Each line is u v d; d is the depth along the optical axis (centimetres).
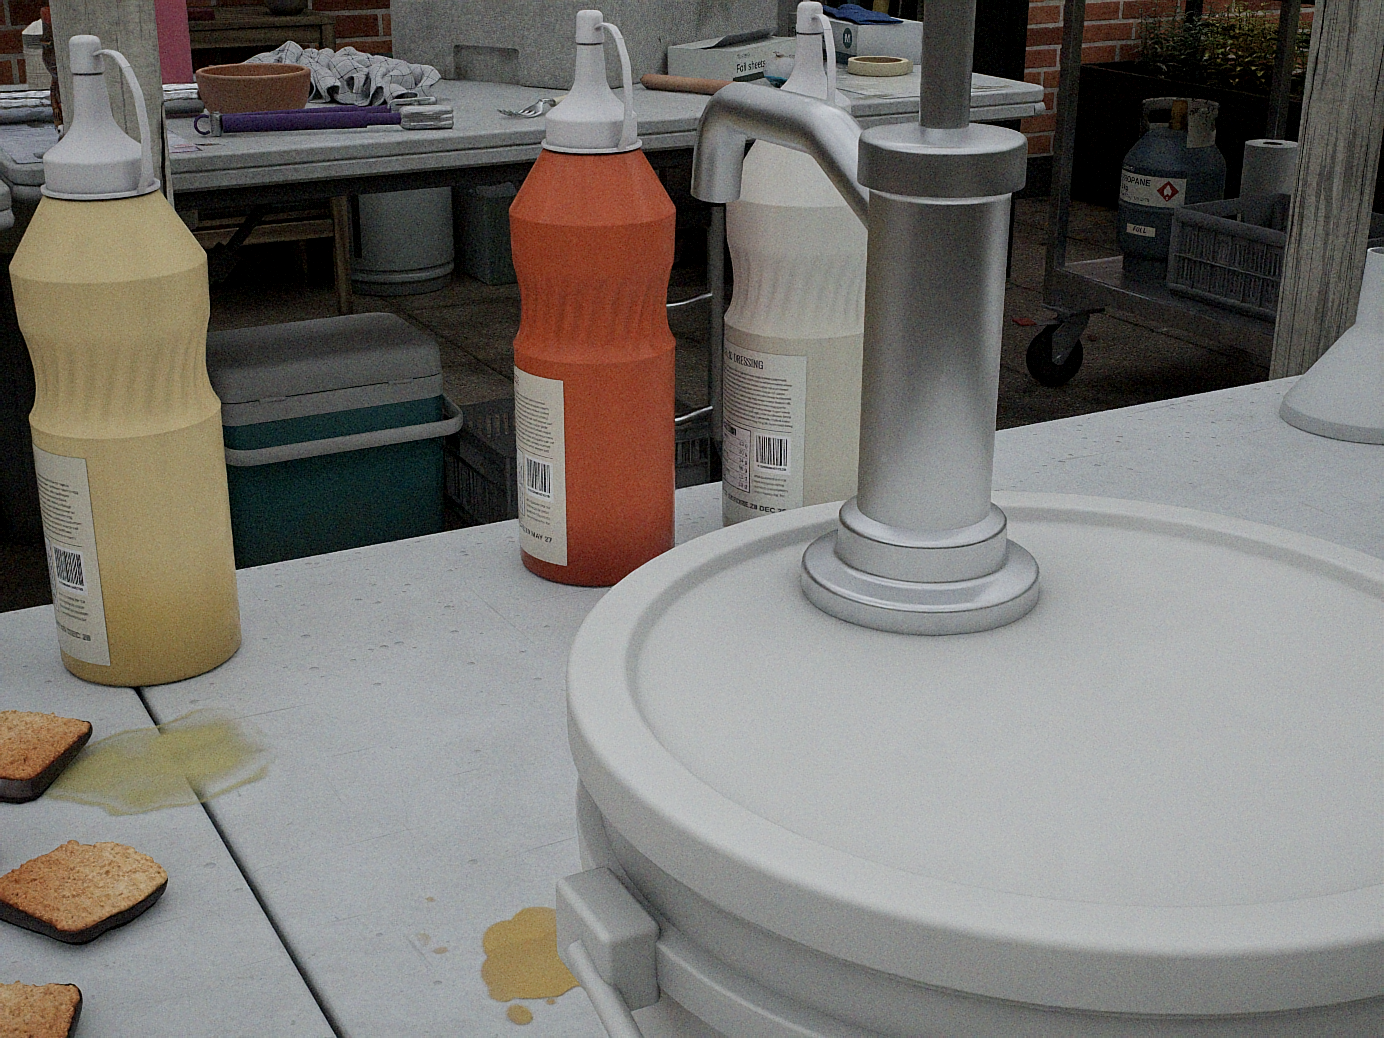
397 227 448.7
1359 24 283.6
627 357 90.3
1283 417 121.4
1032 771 37.0
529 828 71.7
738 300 96.5
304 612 91.3
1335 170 292.1
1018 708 39.6
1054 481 109.9
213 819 73.5
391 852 70.0
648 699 40.0
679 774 36.0
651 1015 38.9
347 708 81.4
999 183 40.7
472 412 313.4
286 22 409.9
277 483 282.3
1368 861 33.8
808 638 43.0
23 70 424.3
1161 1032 31.9
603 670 40.4
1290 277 304.2
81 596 81.8
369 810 73.0
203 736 78.8
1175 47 562.4
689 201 463.4
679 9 283.6
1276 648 42.6
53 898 64.7
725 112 49.4
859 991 33.3
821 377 95.3
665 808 34.8
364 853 70.0
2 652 86.8
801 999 34.2
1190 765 37.3
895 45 297.8
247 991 61.7
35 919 64.0
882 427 43.3
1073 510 50.1
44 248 76.9
